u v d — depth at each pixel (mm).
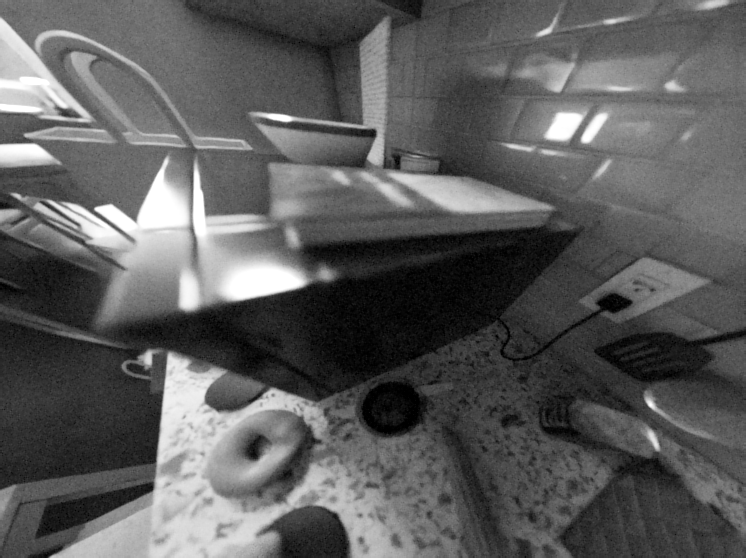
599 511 237
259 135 617
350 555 200
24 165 731
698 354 225
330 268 115
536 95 261
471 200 180
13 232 1270
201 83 501
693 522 235
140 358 1116
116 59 256
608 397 359
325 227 125
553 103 251
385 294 143
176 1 413
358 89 533
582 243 296
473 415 312
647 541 226
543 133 273
